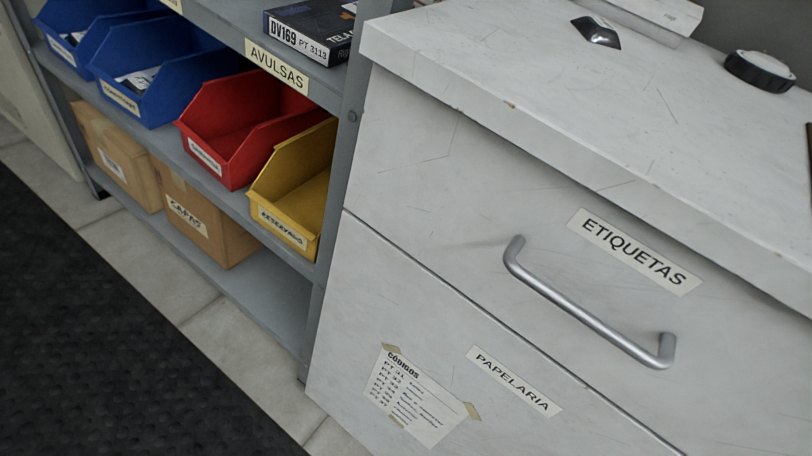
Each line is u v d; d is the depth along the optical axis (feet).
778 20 1.523
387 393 2.060
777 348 0.816
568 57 1.111
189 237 3.332
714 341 0.886
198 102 2.338
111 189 3.508
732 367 0.894
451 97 0.900
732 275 0.791
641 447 1.197
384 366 1.912
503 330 1.277
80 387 2.816
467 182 1.047
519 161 0.928
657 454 1.173
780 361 0.826
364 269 1.561
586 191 0.873
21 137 4.177
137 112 2.472
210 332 3.317
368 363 2.003
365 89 1.237
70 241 3.531
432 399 1.807
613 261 0.925
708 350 0.906
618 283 0.948
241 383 3.113
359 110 1.298
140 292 3.394
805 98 1.484
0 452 2.484
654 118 0.966
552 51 1.111
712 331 0.876
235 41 1.486
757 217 0.759
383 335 1.757
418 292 1.434
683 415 1.043
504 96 0.836
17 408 2.651
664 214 0.769
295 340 3.011
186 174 2.389
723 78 1.380
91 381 2.860
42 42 2.843
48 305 3.129
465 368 1.520
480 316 1.306
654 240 0.844
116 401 2.815
